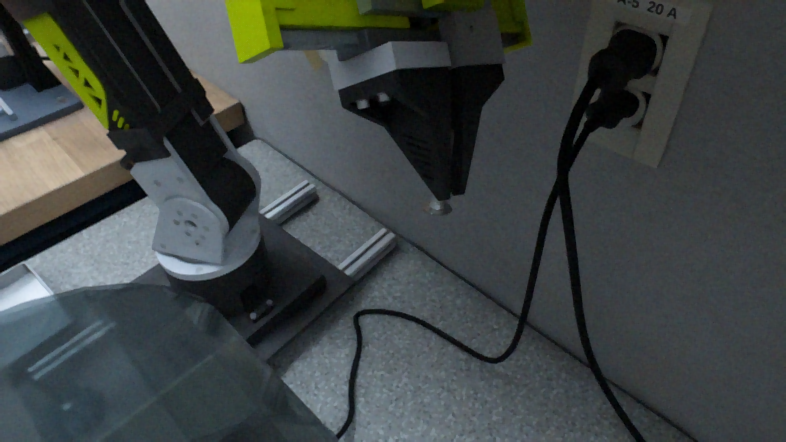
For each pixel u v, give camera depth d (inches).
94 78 14.47
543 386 19.89
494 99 17.47
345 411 19.28
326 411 19.29
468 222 21.73
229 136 35.82
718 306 15.30
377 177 25.01
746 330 15.03
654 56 12.65
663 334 17.28
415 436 18.58
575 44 14.44
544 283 20.23
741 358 15.61
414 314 22.37
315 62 23.67
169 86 16.31
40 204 25.56
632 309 17.70
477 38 10.37
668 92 13.07
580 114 11.86
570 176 16.80
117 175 27.80
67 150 28.01
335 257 24.79
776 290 13.82
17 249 27.61
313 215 26.91
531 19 15.02
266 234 23.67
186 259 19.20
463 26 10.07
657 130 13.76
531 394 19.67
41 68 31.05
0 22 28.73
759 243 13.53
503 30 11.95
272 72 27.23
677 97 12.98
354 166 26.02
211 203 17.15
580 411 19.16
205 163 17.26
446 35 10.09
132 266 24.56
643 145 14.25
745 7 11.24
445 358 20.82
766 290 14.02
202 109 17.15
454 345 21.24
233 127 31.89
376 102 9.89
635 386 19.45
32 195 25.38
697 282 15.40
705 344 16.28
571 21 14.19
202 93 17.14
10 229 25.04
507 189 19.13
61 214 26.52
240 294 21.22
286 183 28.79
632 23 12.87
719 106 12.59
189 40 32.69
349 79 9.31
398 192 24.36
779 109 11.72
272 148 31.15
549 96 15.87
